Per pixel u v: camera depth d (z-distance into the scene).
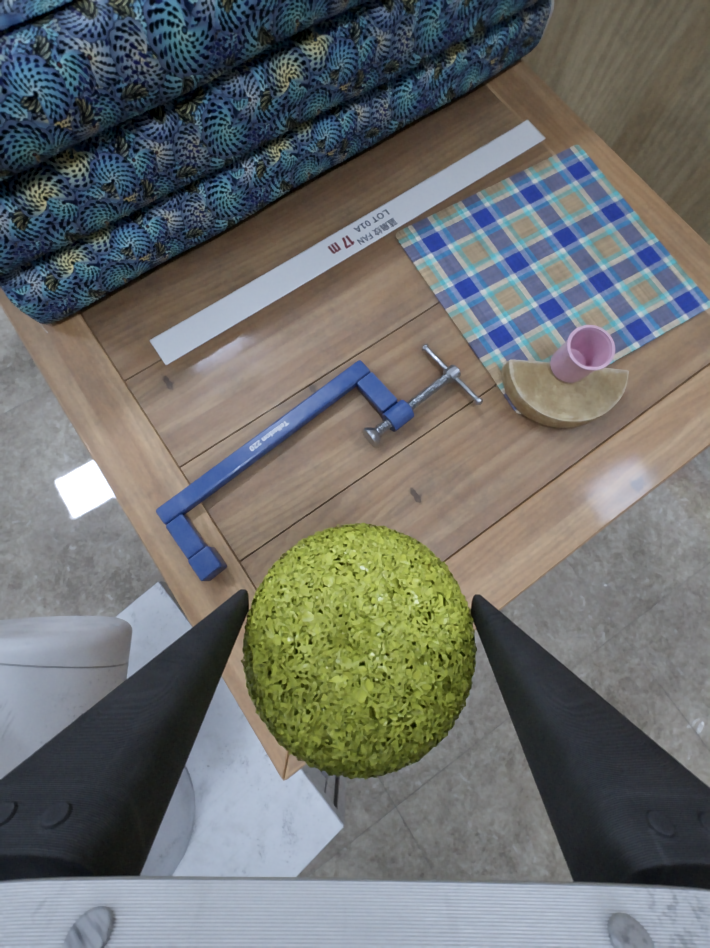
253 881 0.062
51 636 0.334
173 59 0.345
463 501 0.452
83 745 0.091
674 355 0.496
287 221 0.527
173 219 0.459
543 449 0.467
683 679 1.147
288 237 0.521
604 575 1.204
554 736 0.101
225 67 0.376
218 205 0.476
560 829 0.094
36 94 0.316
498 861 1.045
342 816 0.535
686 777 0.088
